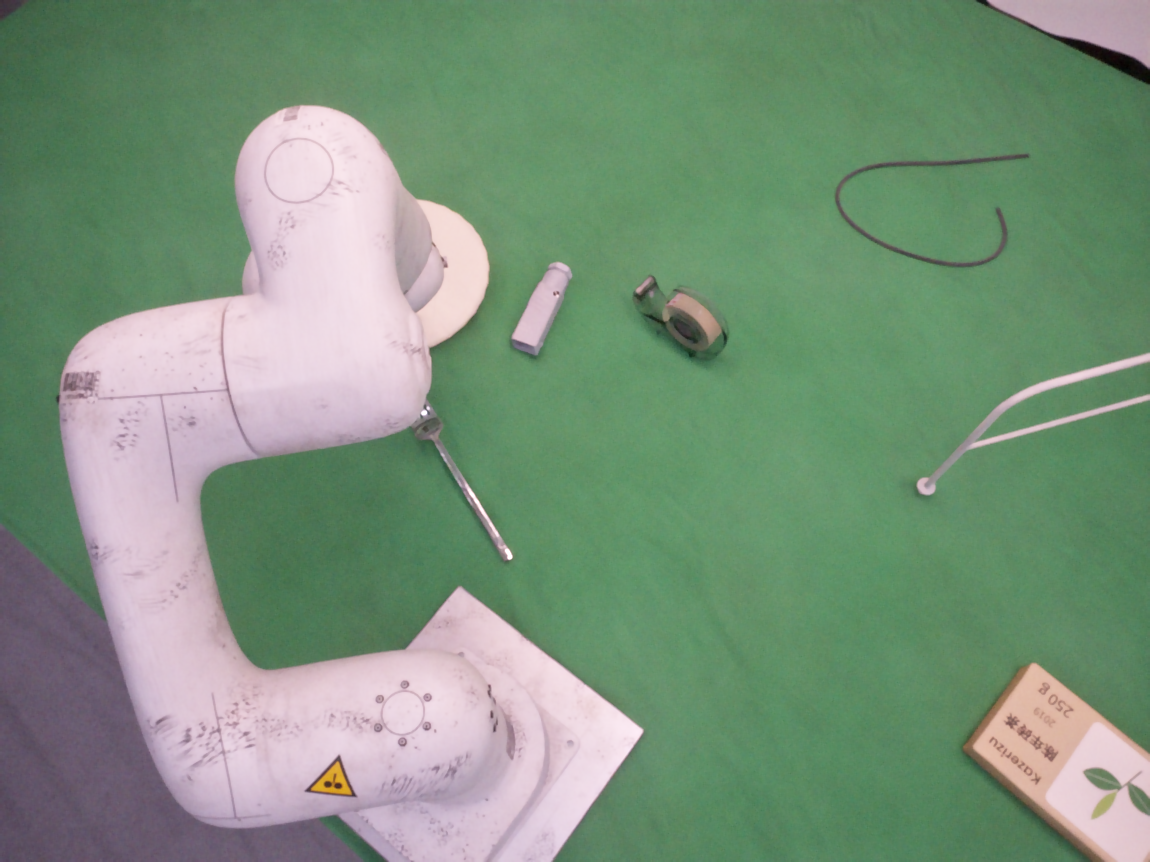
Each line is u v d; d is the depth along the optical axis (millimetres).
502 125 993
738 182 959
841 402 851
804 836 696
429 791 468
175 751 437
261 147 414
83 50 1045
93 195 957
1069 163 969
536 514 806
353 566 787
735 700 739
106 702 1586
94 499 406
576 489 816
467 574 784
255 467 826
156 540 424
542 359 871
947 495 812
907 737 726
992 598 773
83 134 992
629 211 944
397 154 977
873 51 1038
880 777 713
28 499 814
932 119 995
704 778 714
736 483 818
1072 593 774
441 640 749
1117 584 777
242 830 1499
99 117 1002
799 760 719
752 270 913
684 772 716
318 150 411
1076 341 877
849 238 929
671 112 1000
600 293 902
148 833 1498
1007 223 936
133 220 943
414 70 1028
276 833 1498
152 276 913
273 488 817
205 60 1037
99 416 399
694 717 733
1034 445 832
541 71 1026
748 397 853
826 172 964
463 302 870
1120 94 1010
